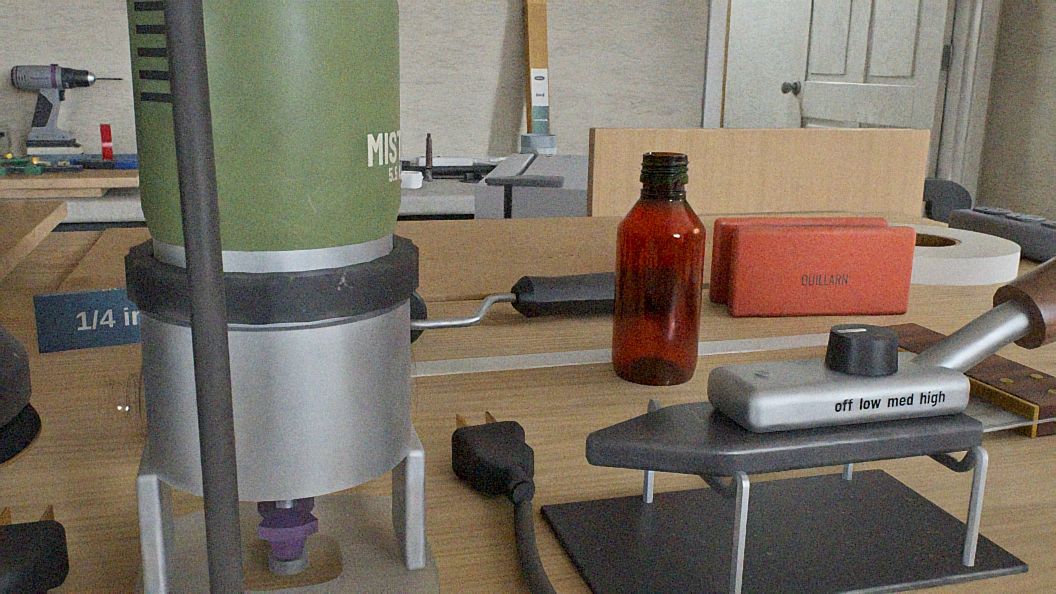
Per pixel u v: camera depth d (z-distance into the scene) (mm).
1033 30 3087
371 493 364
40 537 287
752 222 652
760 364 329
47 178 1866
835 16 3876
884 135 1115
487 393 476
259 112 236
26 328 569
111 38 2487
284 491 256
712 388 324
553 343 563
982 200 3334
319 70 239
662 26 2893
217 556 190
